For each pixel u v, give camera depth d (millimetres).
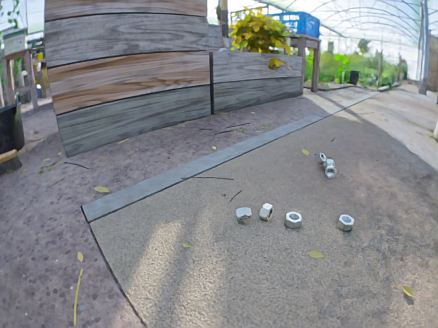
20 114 652
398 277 217
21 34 1233
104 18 511
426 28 2495
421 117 1119
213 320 201
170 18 657
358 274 238
